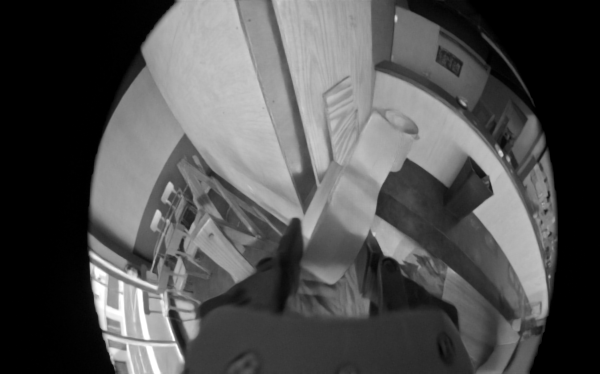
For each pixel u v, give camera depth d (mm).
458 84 2511
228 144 791
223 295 57
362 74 683
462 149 1044
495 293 884
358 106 840
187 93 420
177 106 650
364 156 83
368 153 82
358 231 78
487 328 208
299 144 642
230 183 2036
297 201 893
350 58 490
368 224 79
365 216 79
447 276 337
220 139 795
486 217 1203
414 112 1260
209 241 344
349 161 86
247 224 637
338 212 77
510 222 694
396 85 1142
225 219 1819
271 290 53
